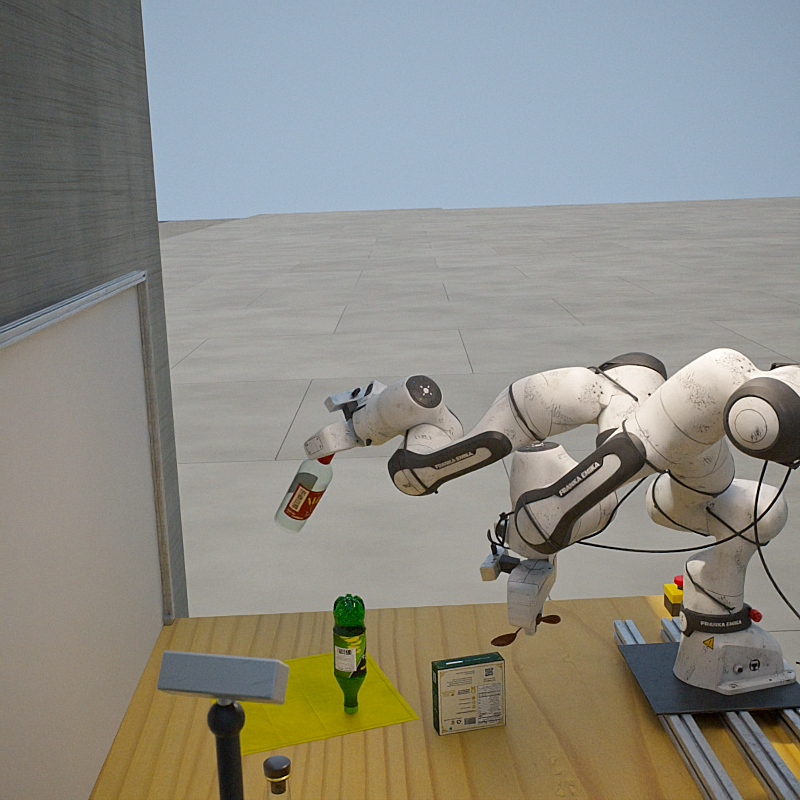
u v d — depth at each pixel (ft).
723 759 6.242
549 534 5.354
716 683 6.727
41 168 7.157
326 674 7.491
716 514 6.578
